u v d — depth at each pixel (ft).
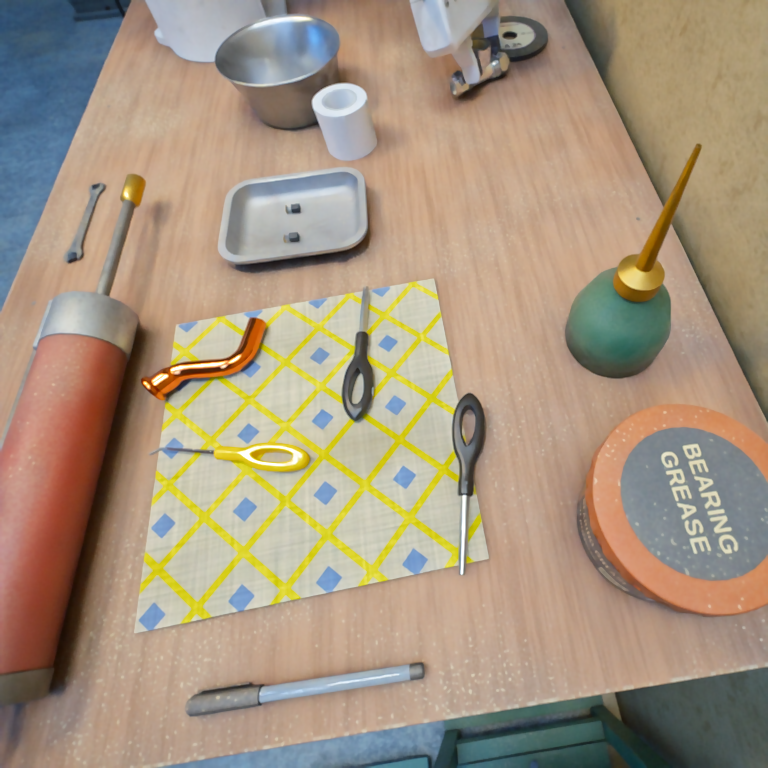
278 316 1.307
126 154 1.699
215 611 0.957
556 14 2.018
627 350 1.065
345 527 1.025
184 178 1.620
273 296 1.353
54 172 5.983
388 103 1.770
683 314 1.257
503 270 1.358
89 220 1.535
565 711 3.060
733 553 0.713
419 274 1.366
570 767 2.638
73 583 1.004
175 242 1.475
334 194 1.534
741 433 0.803
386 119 1.724
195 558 1.009
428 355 1.223
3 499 0.909
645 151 1.583
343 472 1.084
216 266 1.419
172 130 1.754
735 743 1.551
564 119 1.675
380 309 1.302
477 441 1.070
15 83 7.029
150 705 0.893
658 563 0.712
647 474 0.776
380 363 1.219
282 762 3.019
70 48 7.443
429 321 1.274
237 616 0.959
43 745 0.871
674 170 1.415
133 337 1.249
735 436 0.801
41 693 0.850
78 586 1.001
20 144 6.300
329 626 0.942
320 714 0.873
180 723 0.877
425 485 1.060
